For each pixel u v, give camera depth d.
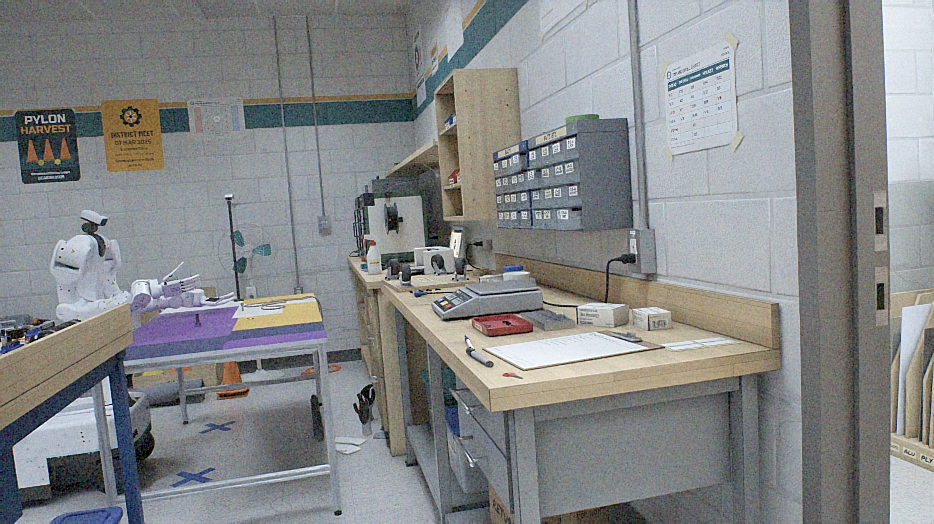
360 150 5.424
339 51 5.331
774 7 1.183
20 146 4.841
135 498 2.080
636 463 1.274
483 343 1.502
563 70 2.201
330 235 5.416
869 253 1.137
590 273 2.076
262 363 5.358
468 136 2.653
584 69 2.034
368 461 3.206
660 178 1.644
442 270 3.084
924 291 2.905
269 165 5.268
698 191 1.484
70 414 3.020
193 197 5.153
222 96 5.150
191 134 5.115
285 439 3.617
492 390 1.121
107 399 3.098
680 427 1.291
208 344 2.597
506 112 2.682
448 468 2.150
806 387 1.183
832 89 1.113
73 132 4.919
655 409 1.276
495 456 1.307
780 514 1.293
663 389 1.235
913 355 2.720
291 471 2.581
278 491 2.912
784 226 1.215
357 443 3.429
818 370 1.150
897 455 2.755
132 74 4.989
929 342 2.636
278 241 5.325
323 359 2.585
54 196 4.922
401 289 2.606
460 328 1.716
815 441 1.171
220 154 5.178
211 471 3.205
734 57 1.311
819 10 1.097
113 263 3.288
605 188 1.781
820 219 1.125
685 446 1.297
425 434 2.959
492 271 3.266
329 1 4.950
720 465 1.319
